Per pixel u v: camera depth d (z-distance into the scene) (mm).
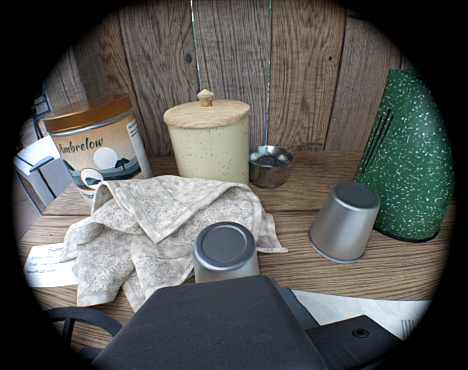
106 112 225
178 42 329
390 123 215
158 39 325
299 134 437
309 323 73
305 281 208
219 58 347
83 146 227
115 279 196
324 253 230
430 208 205
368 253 229
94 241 226
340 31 309
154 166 434
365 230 197
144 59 345
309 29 312
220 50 339
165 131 437
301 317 78
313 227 248
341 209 196
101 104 227
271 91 383
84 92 302
